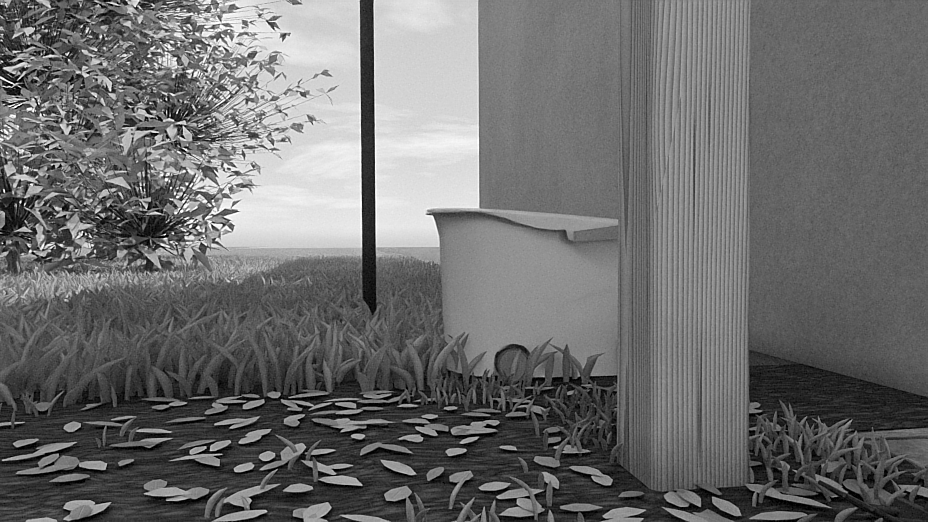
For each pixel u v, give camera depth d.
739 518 0.544
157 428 0.819
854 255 1.093
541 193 2.839
